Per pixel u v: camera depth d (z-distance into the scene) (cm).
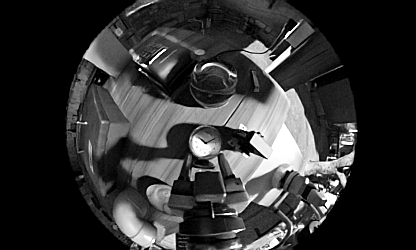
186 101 16.9
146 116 16.1
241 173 17.5
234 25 120.8
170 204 5.0
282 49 97.5
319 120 126.8
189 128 16.9
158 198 15.2
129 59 14.7
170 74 12.8
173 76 14.0
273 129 18.4
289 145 32.2
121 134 13.2
